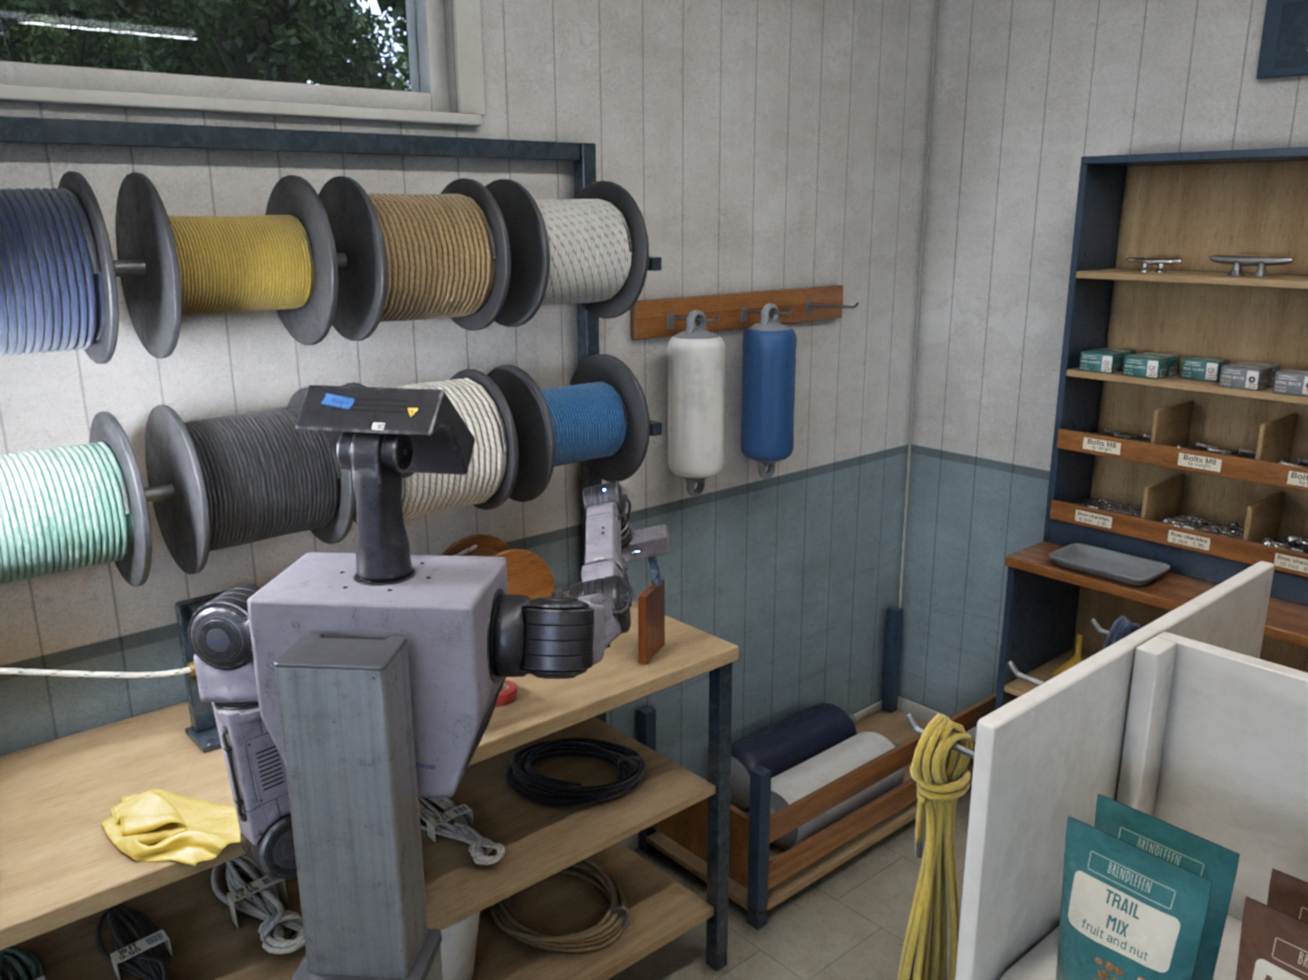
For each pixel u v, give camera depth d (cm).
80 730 201.4
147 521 164.8
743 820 273.2
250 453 179.1
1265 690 109.9
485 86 230.9
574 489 270.1
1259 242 269.6
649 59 258.8
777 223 300.1
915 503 367.9
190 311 173.7
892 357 348.8
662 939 246.3
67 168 181.5
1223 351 280.8
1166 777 119.9
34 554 160.4
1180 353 289.4
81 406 190.3
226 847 165.7
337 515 193.2
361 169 216.0
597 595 158.3
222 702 142.8
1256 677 110.4
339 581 136.3
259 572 218.7
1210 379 271.0
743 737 336.4
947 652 368.8
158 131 185.0
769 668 338.3
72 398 189.1
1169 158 261.5
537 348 253.8
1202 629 128.2
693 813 289.0
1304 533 273.7
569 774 253.3
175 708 210.2
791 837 293.3
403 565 136.3
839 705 368.6
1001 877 104.7
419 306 196.6
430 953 135.1
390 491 134.5
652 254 271.8
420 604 128.6
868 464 351.7
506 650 136.1
